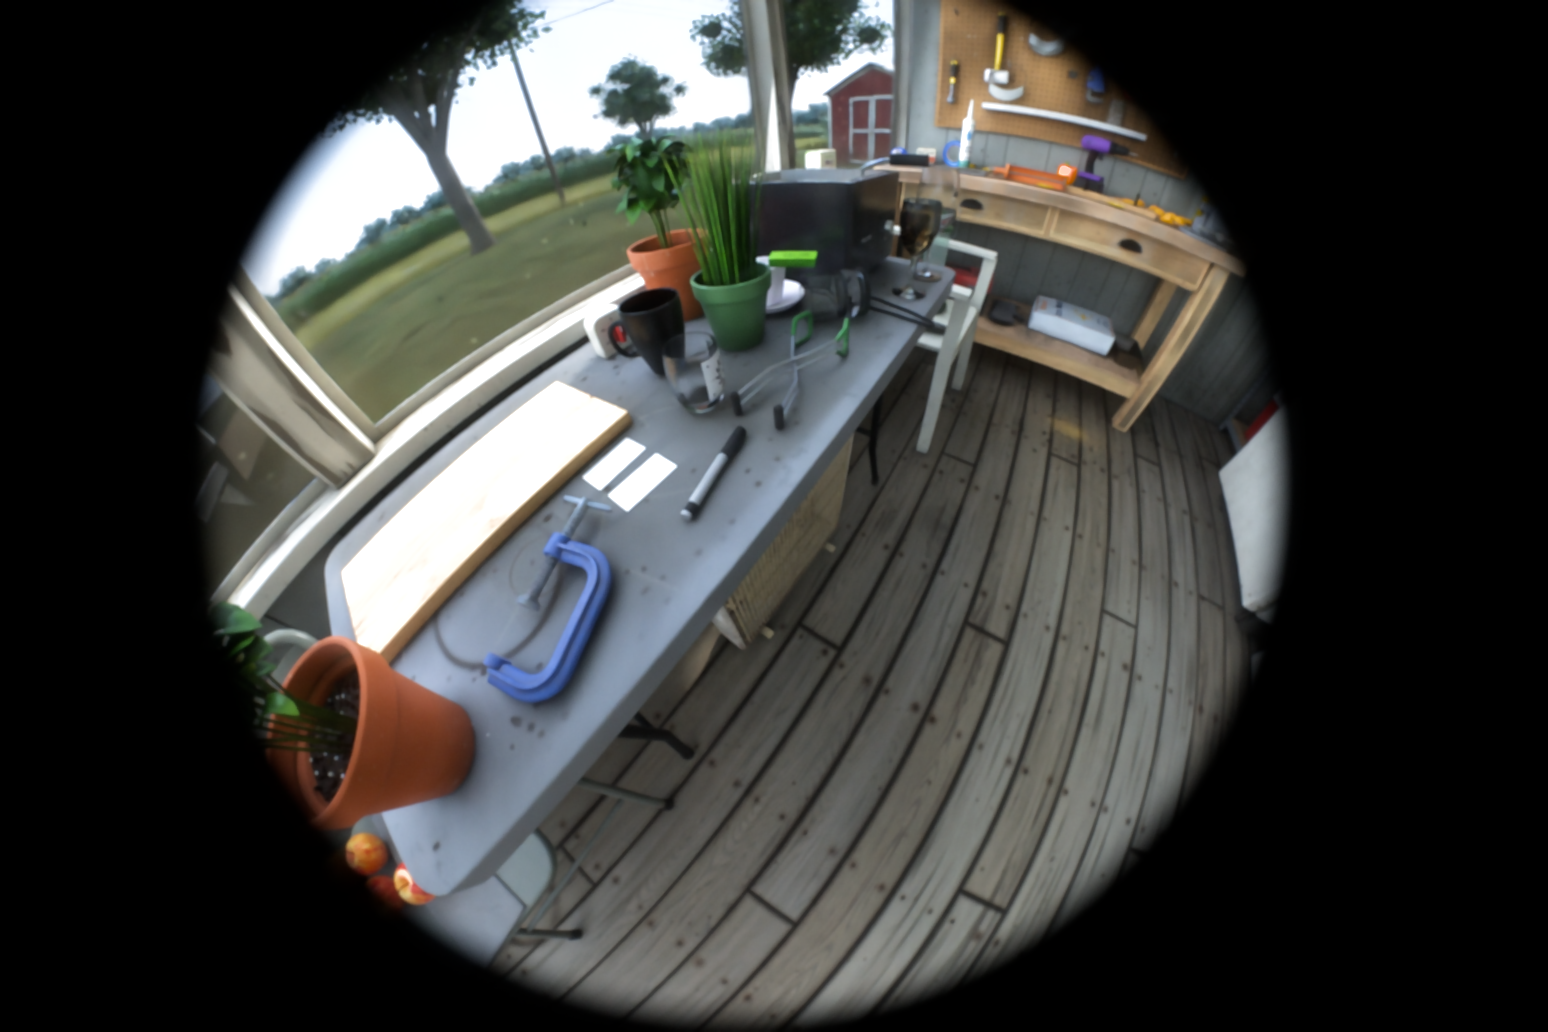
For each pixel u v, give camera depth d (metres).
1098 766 0.565
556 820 0.676
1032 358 1.342
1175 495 0.970
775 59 0.628
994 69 0.877
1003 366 1.586
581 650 0.253
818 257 0.594
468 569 0.320
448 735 0.192
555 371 0.575
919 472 1.235
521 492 0.364
